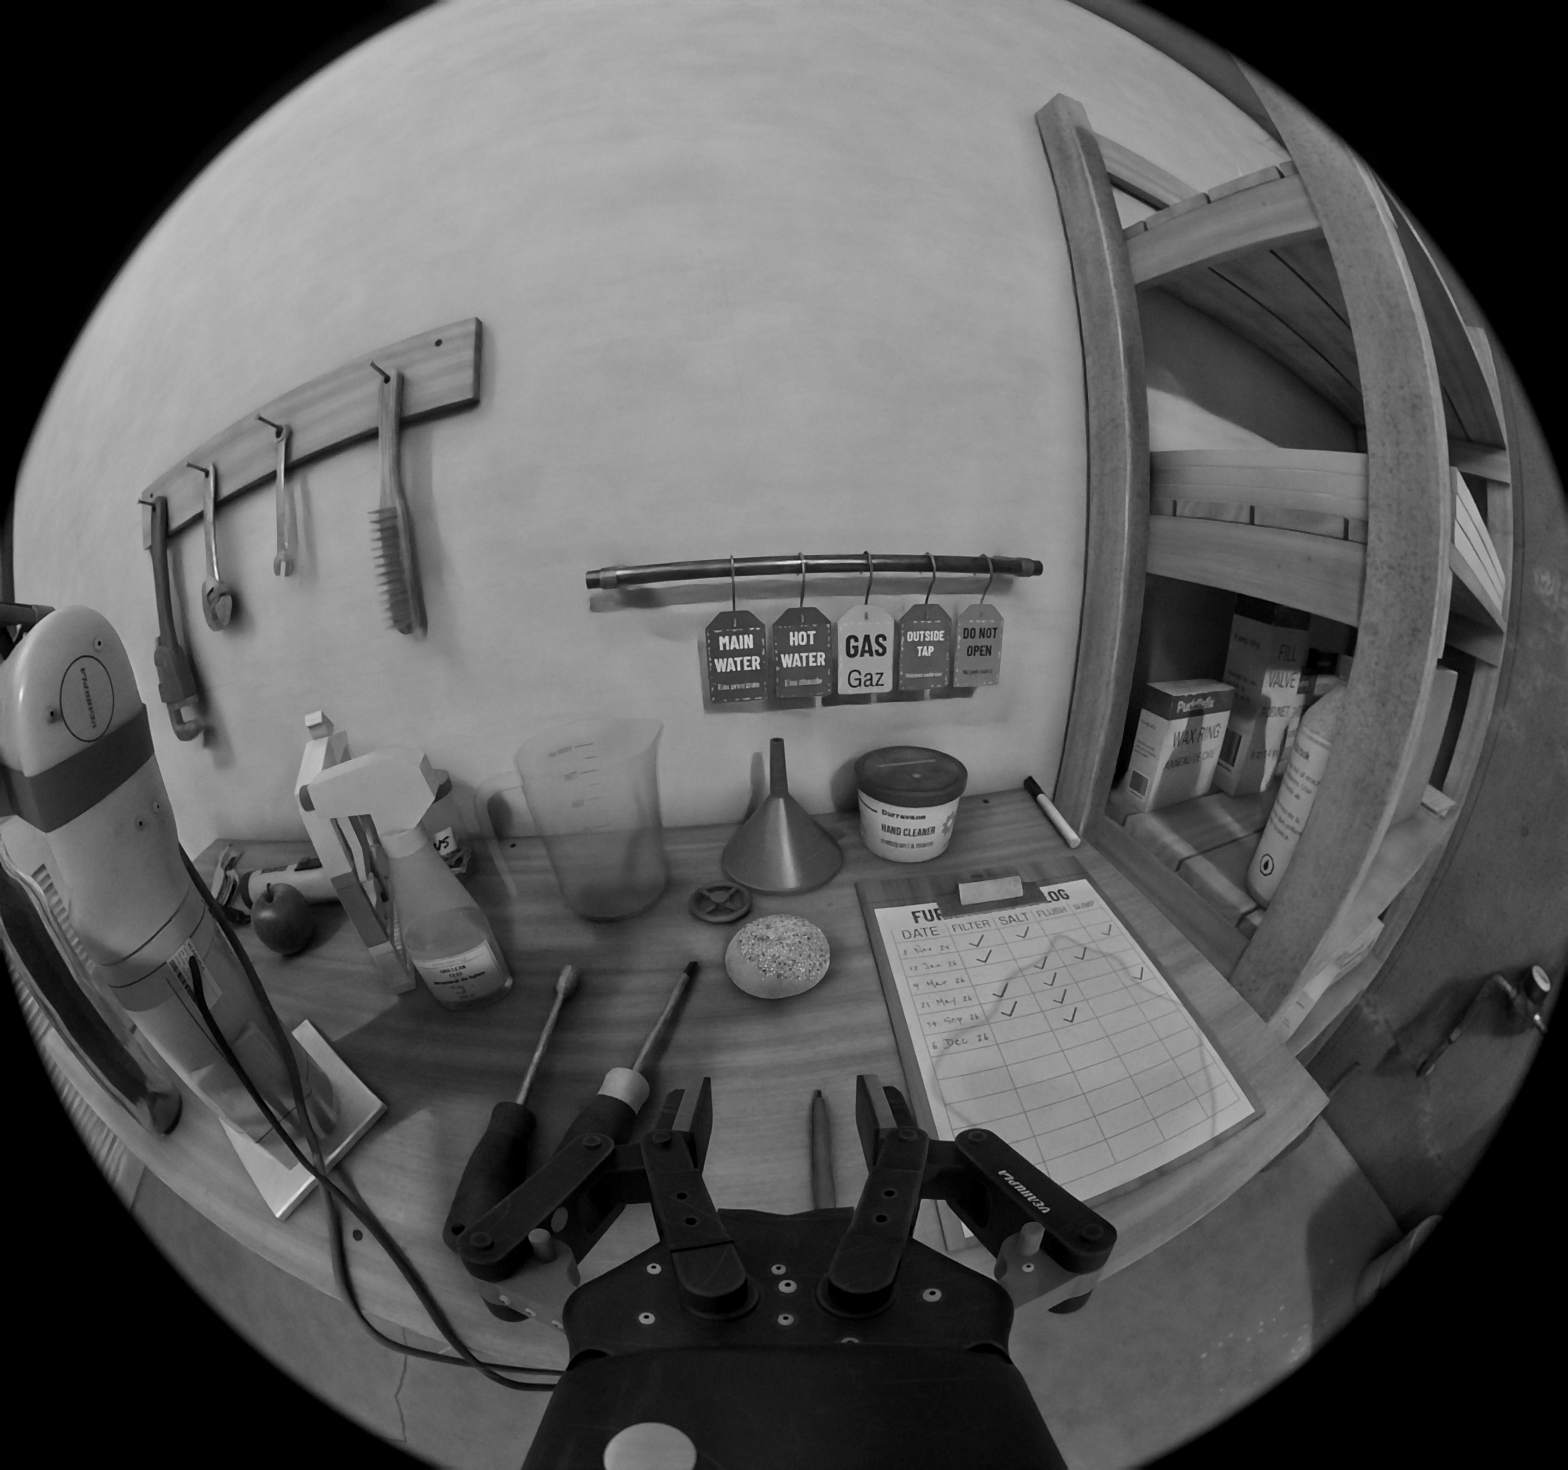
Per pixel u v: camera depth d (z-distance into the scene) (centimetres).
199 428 25.4
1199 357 41.0
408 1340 26.5
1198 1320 26.2
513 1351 8.6
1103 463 43.3
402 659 43.5
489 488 39.3
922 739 55.5
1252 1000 27.8
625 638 46.9
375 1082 21.8
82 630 6.0
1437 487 9.7
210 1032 11.1
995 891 40.8
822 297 36.8
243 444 28.0
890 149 29.1
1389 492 13.8
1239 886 37.0
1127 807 53.3
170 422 22.5
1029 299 37.9
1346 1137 42.9
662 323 36.0
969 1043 27.8
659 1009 31.9
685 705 50.3
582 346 35.6
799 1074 27.1
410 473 36.9
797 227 33.2
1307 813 28.9
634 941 38.3
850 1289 5.1
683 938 38.8
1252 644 47.5
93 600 25.0
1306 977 24.1
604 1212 9.0
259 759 43.4
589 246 31.2
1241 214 14.6
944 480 45.3
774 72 22.4
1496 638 23.8
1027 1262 5.9
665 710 50.1
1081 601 52.1
